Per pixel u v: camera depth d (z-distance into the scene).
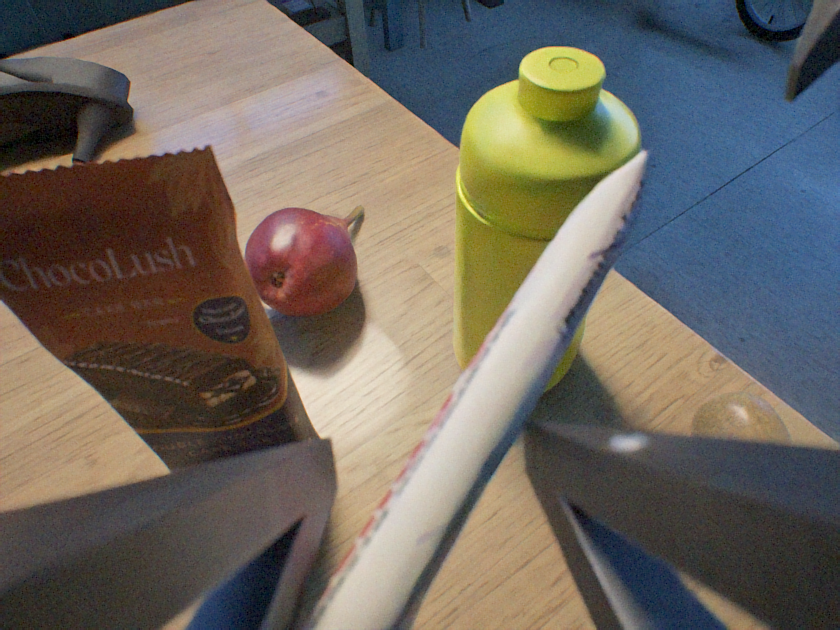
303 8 1.971
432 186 0.425
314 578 0.256
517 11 2.446
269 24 0.595
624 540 0.074
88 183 0.137
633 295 0.355
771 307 1.411
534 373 0.088
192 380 0.193
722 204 1.651
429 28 2.368
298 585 0.078
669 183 1.714
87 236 0.144
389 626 0.073
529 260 0.218
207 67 0.543
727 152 1.802
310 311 0.318
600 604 0.069
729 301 1.426
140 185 0.140
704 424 0.265
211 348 0.180
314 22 1.900
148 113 0.496
